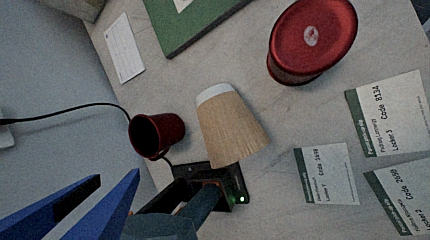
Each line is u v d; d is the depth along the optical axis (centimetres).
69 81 31.6
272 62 15.1
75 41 35.9
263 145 16.6
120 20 32.0
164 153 30.5
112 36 33.9
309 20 12.6
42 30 30.9
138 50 31.6
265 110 23.0
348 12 11.3
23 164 22.2
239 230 29.3
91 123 32.1
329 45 12.3
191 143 30.4
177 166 31.5
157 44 29.5
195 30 23.8
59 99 28.9
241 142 16.1
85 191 7.8
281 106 22.0
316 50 12.7
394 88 16.6
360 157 19.1
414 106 16.2
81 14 33.3
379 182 18.7
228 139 16.4
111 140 34.3
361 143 18.7
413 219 18.0
